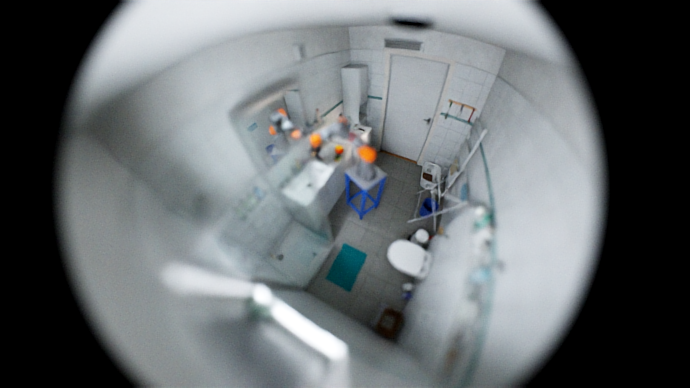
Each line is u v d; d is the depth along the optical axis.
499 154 1.041
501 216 0.827
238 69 0.912
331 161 2.094
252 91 1.104
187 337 0.170
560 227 0.299
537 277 0.340
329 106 2.209
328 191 2.116
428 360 0.601
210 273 0.495
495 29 0.329
